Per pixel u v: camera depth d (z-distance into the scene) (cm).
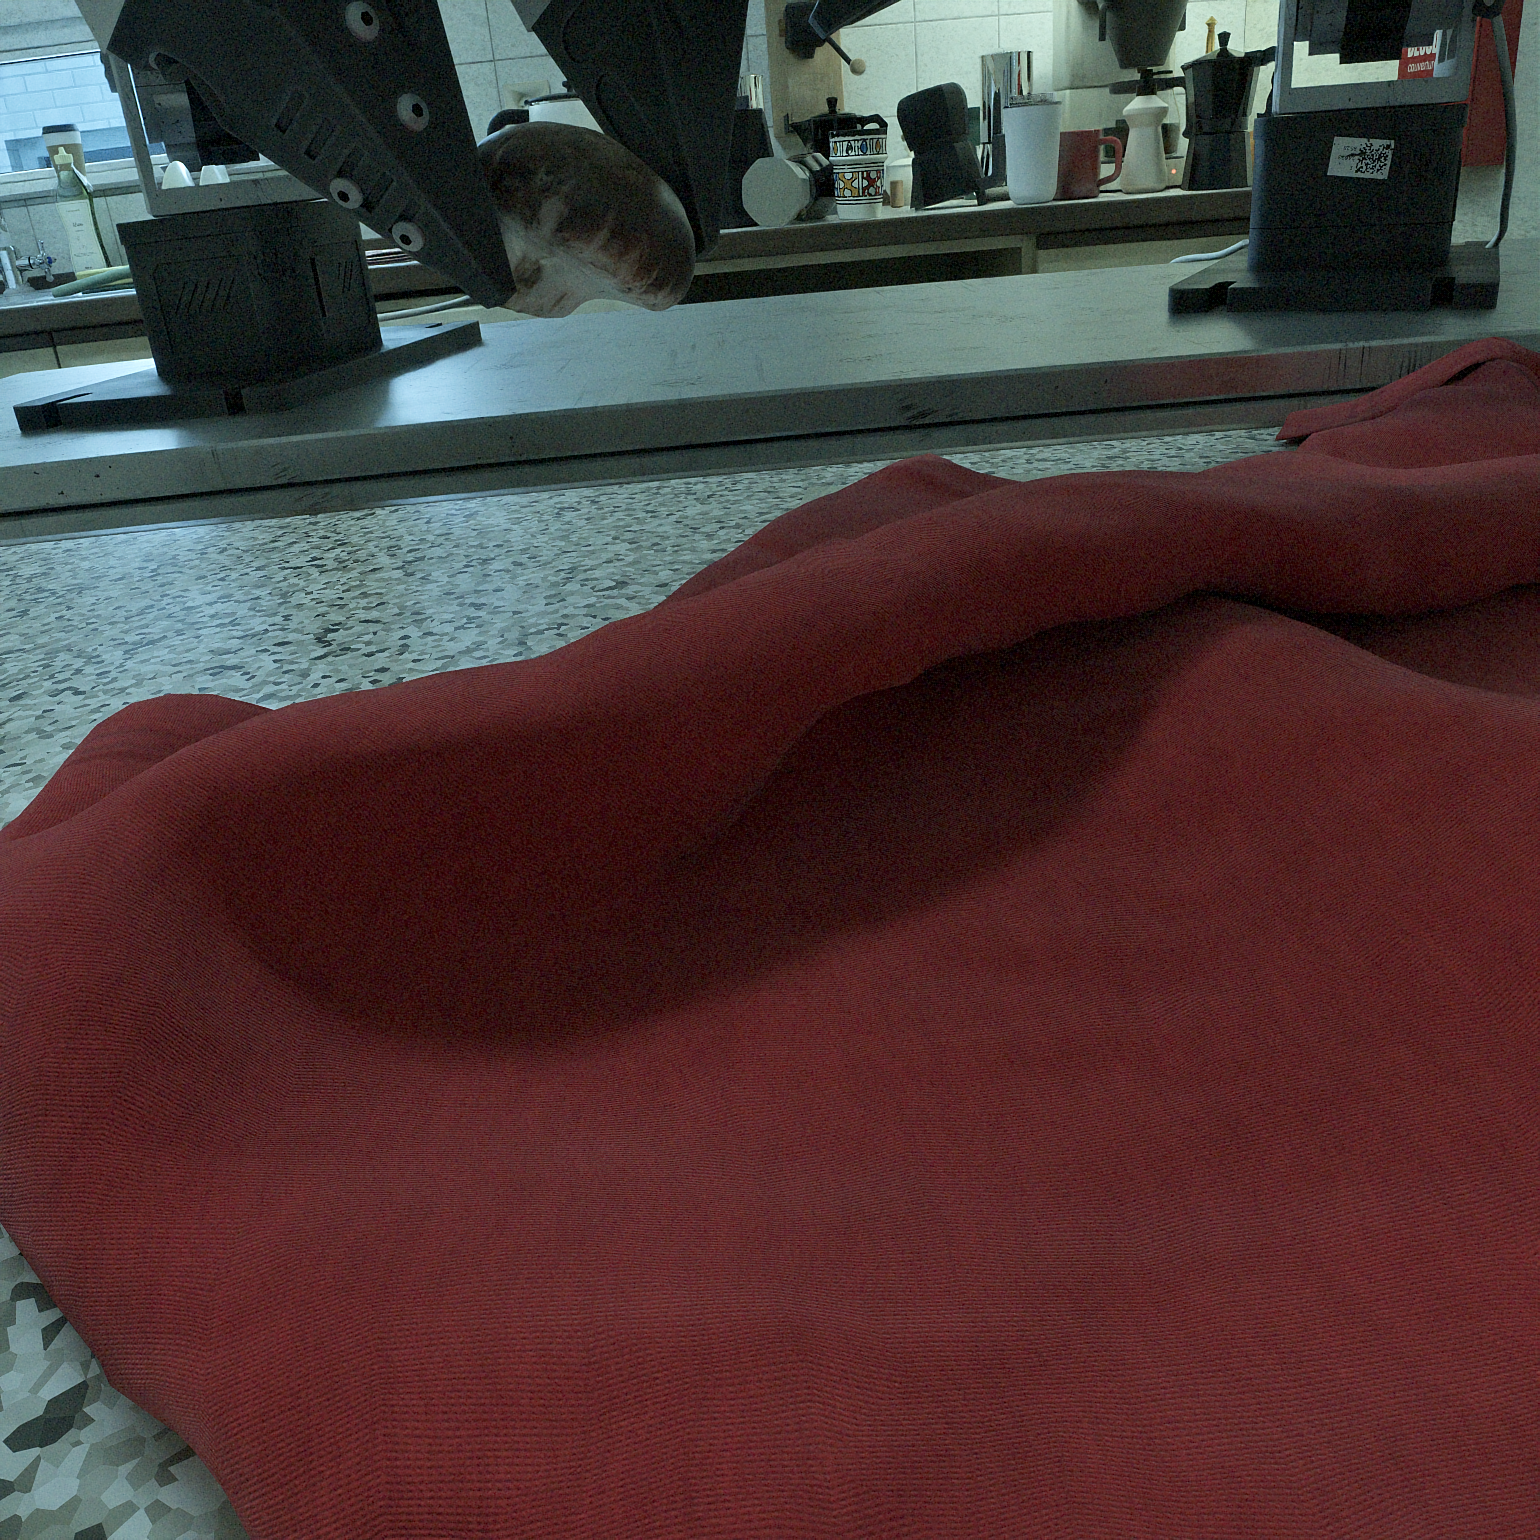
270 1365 7.0
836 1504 6.0
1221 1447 6.5
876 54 220.8
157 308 54.1
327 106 19.8
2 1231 10.1
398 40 20.2
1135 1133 9.2
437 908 11.6
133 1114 8.6
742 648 12.6
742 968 11.7
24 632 25.9
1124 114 189.5
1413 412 26.4
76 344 182.2
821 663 12.7
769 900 12.8
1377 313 48.8
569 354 57.1
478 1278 7.4
